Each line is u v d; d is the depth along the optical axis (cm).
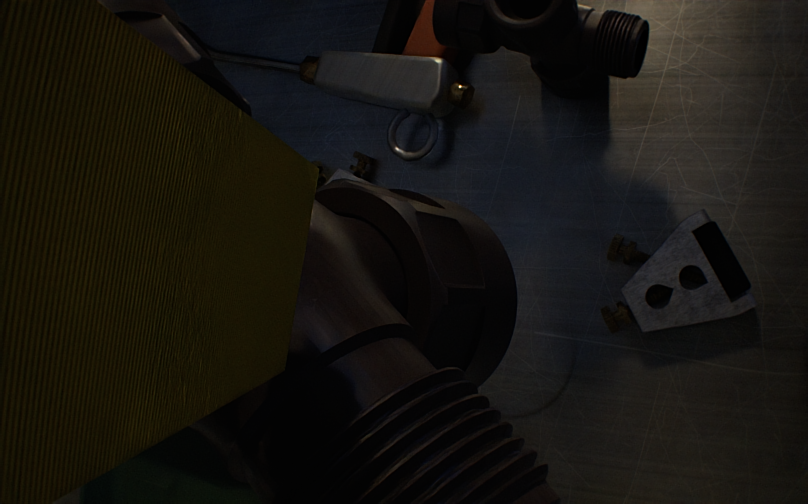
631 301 31.7
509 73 36.4
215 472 41.3
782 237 30.1
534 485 6.4
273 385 6.7
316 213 8.2
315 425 6.5
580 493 32.8
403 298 9.3
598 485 32.5
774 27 31.0
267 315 5.5
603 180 33.9
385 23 37.9
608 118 34.0
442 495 6.0
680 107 32.6
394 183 38.6
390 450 6.2
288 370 6.7
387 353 7.1
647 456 31.7
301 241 6.2
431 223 9.7
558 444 33.5
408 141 38.5
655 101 33.1
